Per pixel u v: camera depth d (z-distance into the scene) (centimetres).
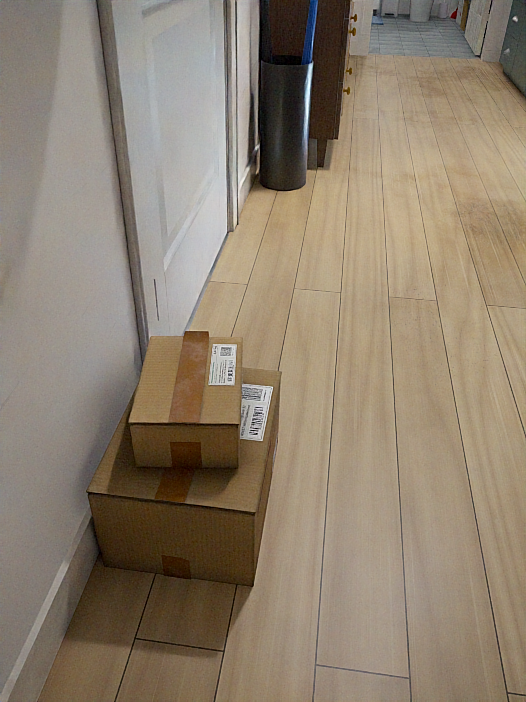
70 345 91.8
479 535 114.7
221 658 95.0
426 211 237.8
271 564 108.8
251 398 114.7
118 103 97.3
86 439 101.9
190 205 162.9
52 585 93.5
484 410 143.6
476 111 358.6
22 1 69.5
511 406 144.9
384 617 101.1
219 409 96.8
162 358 107.4
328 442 133.9
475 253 209.5
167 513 96.1
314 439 134.6
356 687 91.9
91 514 104.5
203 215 176.3
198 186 168.2
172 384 101.6
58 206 83.4
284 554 110.5
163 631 98.3
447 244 214.7
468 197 250.4
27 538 83.8
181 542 100.0
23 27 70.3
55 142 80.8
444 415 141.8
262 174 252.6
